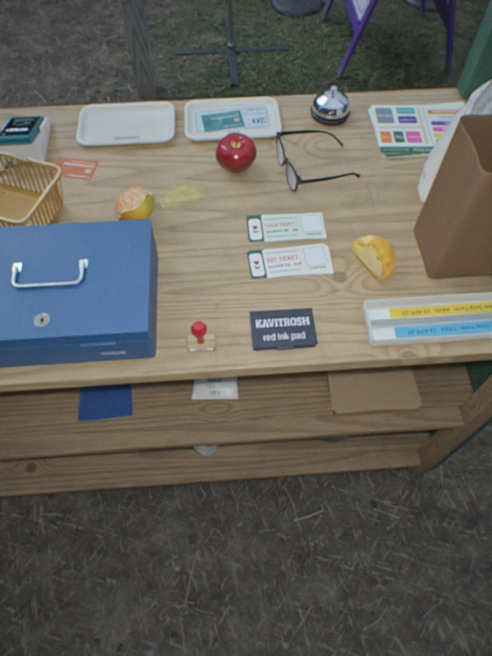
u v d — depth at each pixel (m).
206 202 0.964
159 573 1.453
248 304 0.847
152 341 0.760
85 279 0.765
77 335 0.716
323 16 2.881
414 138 1.045
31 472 1.480
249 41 2.800
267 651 1.357
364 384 1.215
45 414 1.212
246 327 0.824
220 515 1.533
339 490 1.571
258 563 1.466
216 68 2.668
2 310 0.737
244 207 0.958
